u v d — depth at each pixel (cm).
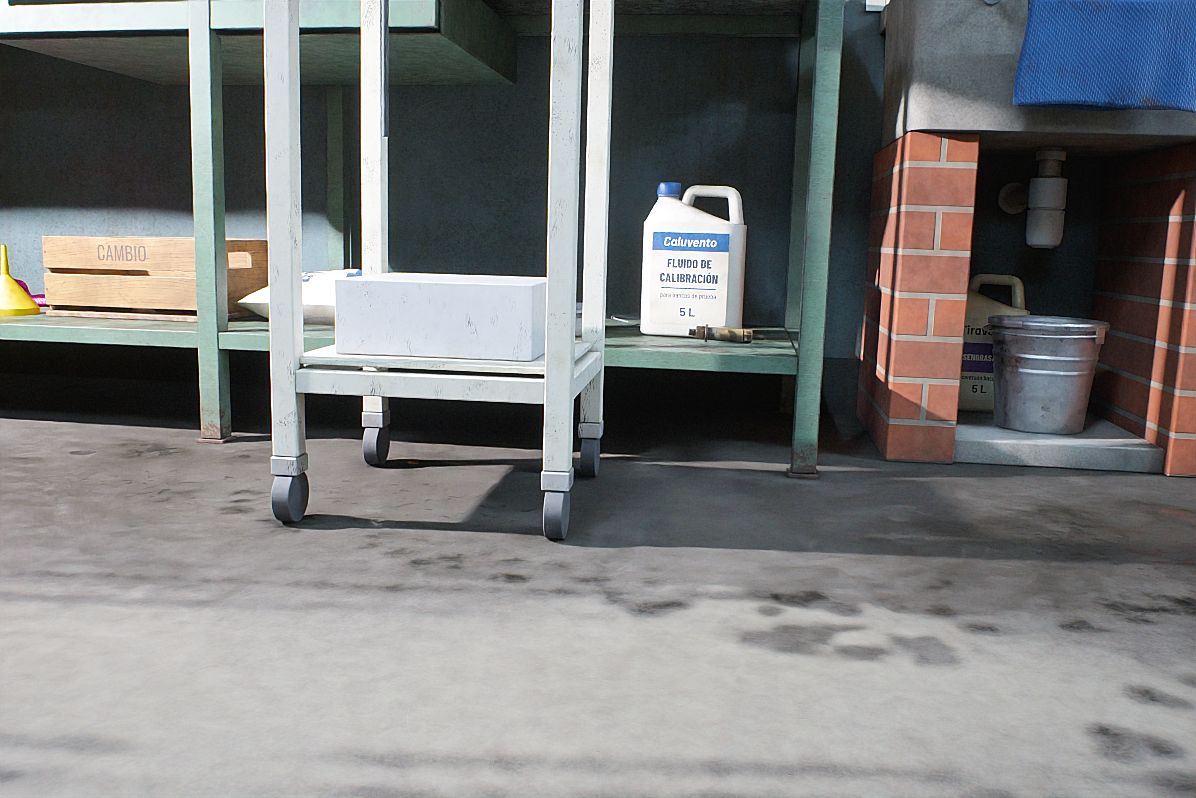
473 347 134.1
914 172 174.3
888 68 201.4
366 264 162.6
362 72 157.7
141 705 81.8
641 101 226.7
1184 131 164.9
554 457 128.1
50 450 172.5
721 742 78.8
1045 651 98.1
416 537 129.7
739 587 114.5
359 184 238.8
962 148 172.5
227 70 210.4
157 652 92.1
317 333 182.0
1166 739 80.5
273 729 78.7
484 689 86.9
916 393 180.3
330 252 235.0
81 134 246.5
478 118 232.4
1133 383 194.2
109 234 249.7
